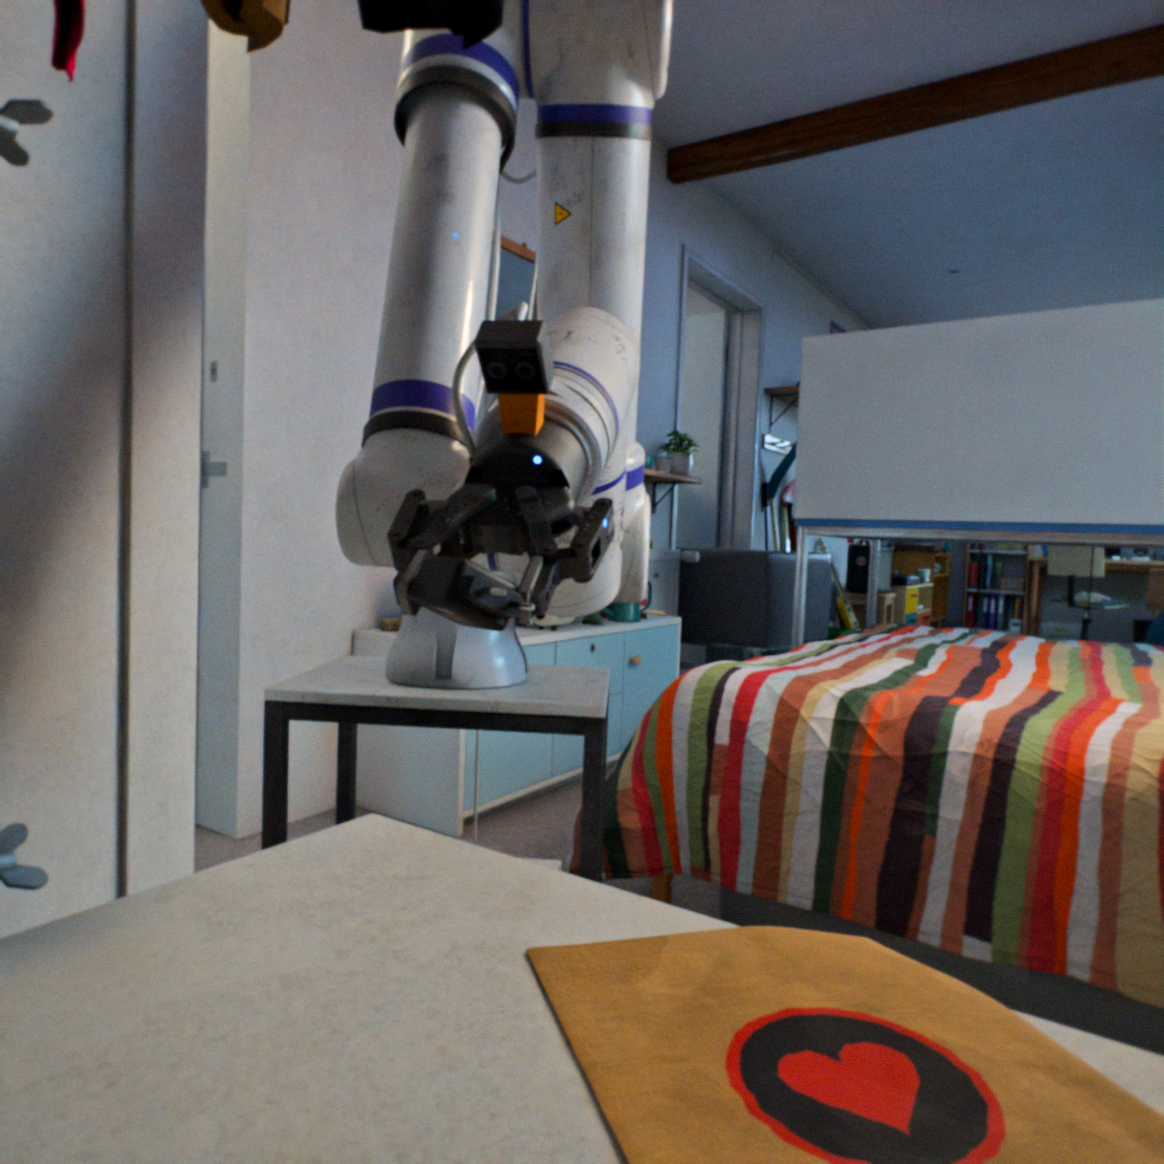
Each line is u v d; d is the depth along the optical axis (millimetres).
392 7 385
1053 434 2509
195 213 881
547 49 873
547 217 959
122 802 865
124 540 850
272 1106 267
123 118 824
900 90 3030
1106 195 3848
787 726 1286
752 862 1265
